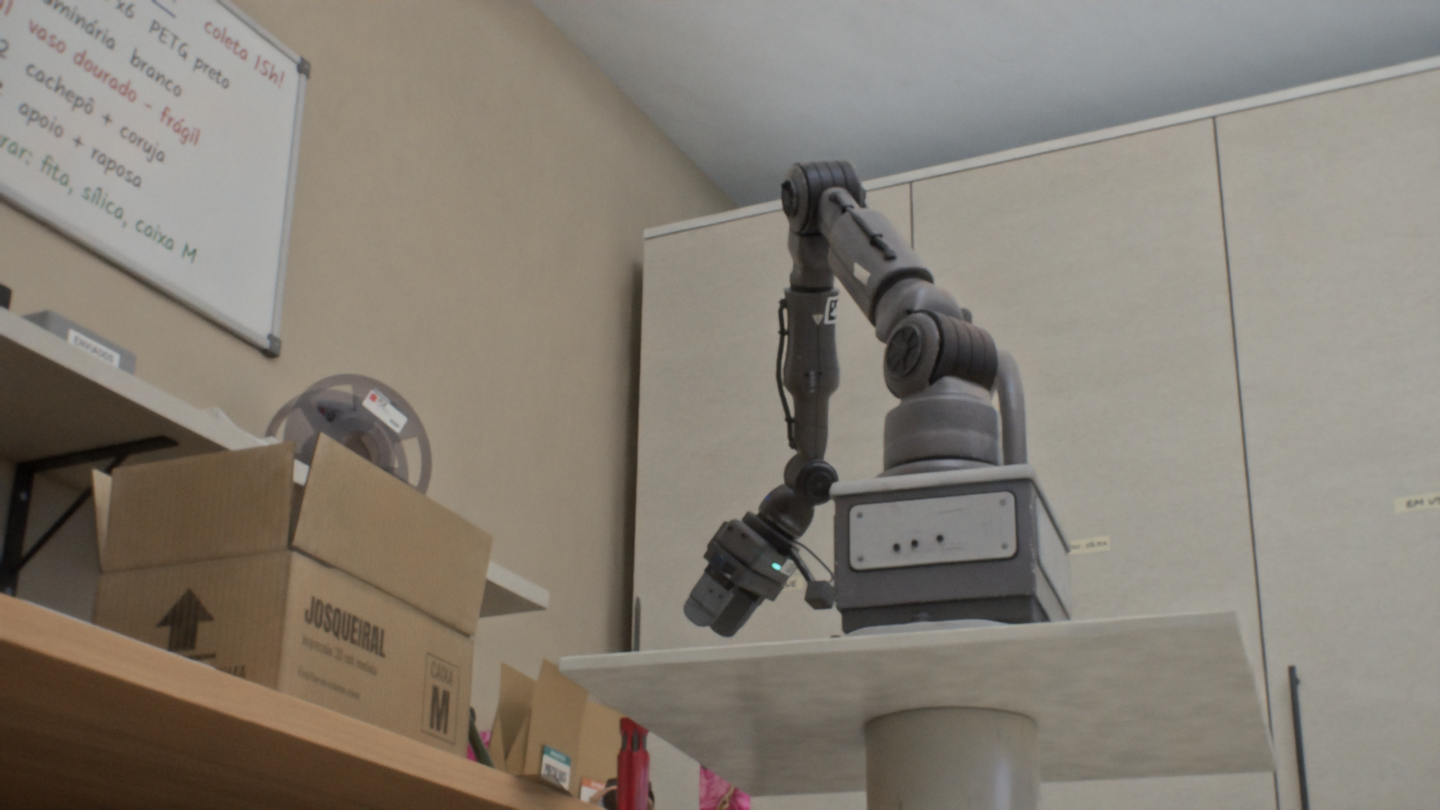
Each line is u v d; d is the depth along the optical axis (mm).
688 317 3343
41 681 1360
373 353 2745
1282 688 2686
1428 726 2586
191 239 2413
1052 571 1624
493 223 3101
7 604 1269
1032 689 1508
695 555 3173
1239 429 2841
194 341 2402
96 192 2272
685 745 1707
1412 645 2630
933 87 3573
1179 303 2951
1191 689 1502
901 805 1551
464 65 3095
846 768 1788
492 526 2958
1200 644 1383
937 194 3207
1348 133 2925
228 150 2507
